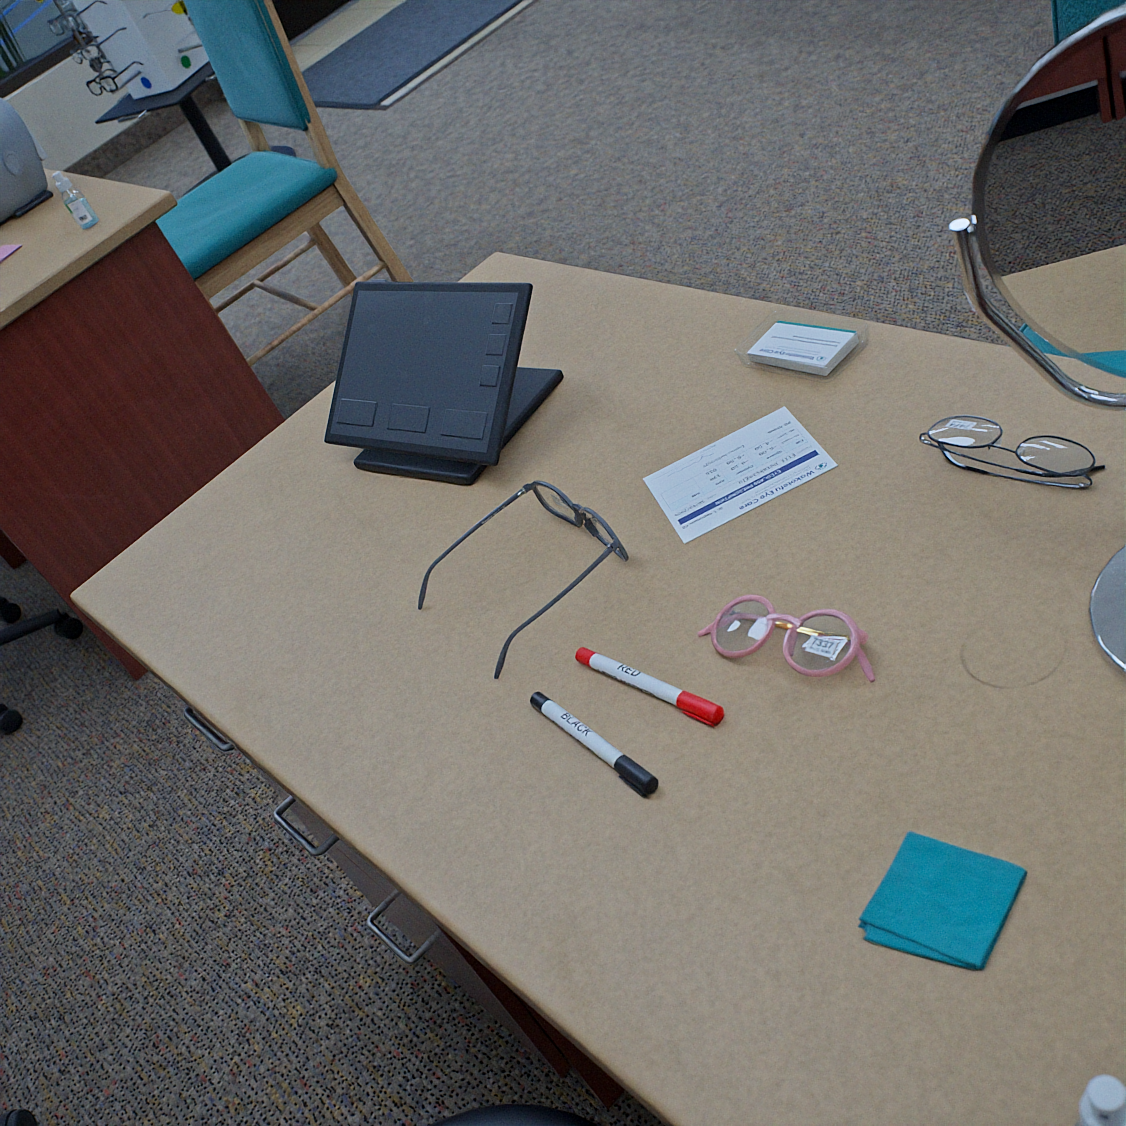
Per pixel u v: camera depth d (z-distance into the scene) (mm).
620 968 778
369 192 4123
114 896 2145
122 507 2463
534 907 836
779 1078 690
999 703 812
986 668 836
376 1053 1717
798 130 3256
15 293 2233
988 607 873
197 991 1920
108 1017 1951
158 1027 1898
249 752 1068
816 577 958
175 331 2428
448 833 913
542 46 4524
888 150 2997
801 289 2701
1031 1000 669
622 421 1211
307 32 5973
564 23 4617
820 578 956
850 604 925
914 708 835
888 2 3629
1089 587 852
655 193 3309
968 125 2937
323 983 1839
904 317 2484
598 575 1058
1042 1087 635
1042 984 672
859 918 737
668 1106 703
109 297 2332
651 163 3453
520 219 3515
